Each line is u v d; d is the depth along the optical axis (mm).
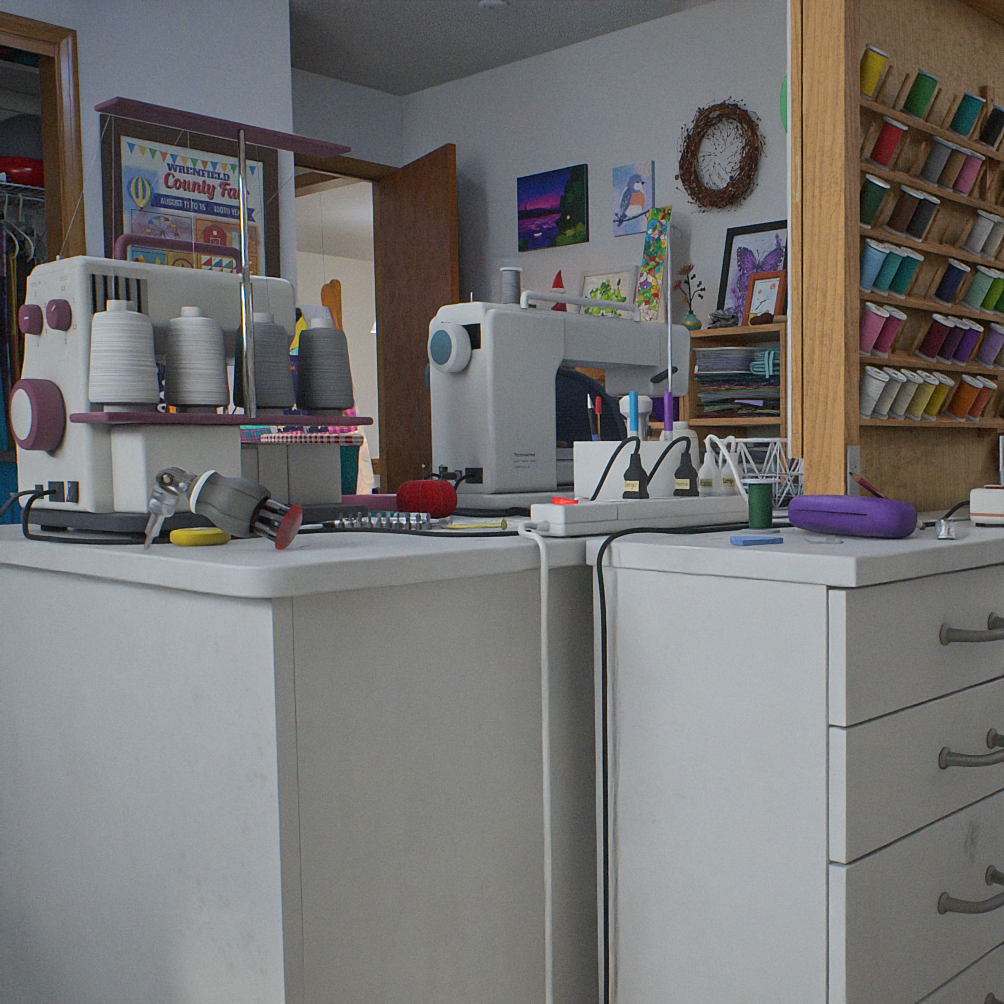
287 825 985
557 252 5004
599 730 1196
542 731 1150
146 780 1120
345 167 5370
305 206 8120
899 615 1073
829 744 1025
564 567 1212
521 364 1696
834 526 1205
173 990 1111
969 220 1635
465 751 1124
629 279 4712
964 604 1166
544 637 1142
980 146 1670
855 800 1029
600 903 1210
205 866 1059
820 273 1428
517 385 1691
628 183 4705
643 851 1167
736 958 1101
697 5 4452
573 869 1239
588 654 1243
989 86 1739
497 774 1155
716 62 4422
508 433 1682
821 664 1022
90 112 3852
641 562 1138
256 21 4272
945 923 1163
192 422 1237
